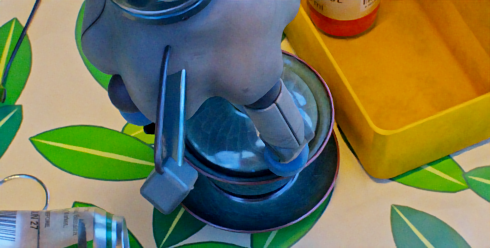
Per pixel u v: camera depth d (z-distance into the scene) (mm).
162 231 863
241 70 666
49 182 884
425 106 905
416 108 905
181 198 631
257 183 806
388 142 840
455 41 912
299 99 831
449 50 925
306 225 863
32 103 918
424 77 918
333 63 862
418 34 938
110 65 690
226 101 824
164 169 629
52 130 906
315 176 869
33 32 951
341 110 879
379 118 901
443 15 915
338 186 878
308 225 863
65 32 951
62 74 931
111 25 673
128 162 892
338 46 934
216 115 821
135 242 859
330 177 864
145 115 686
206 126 821
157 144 623
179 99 652
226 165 813
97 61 692
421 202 870
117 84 697
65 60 938
